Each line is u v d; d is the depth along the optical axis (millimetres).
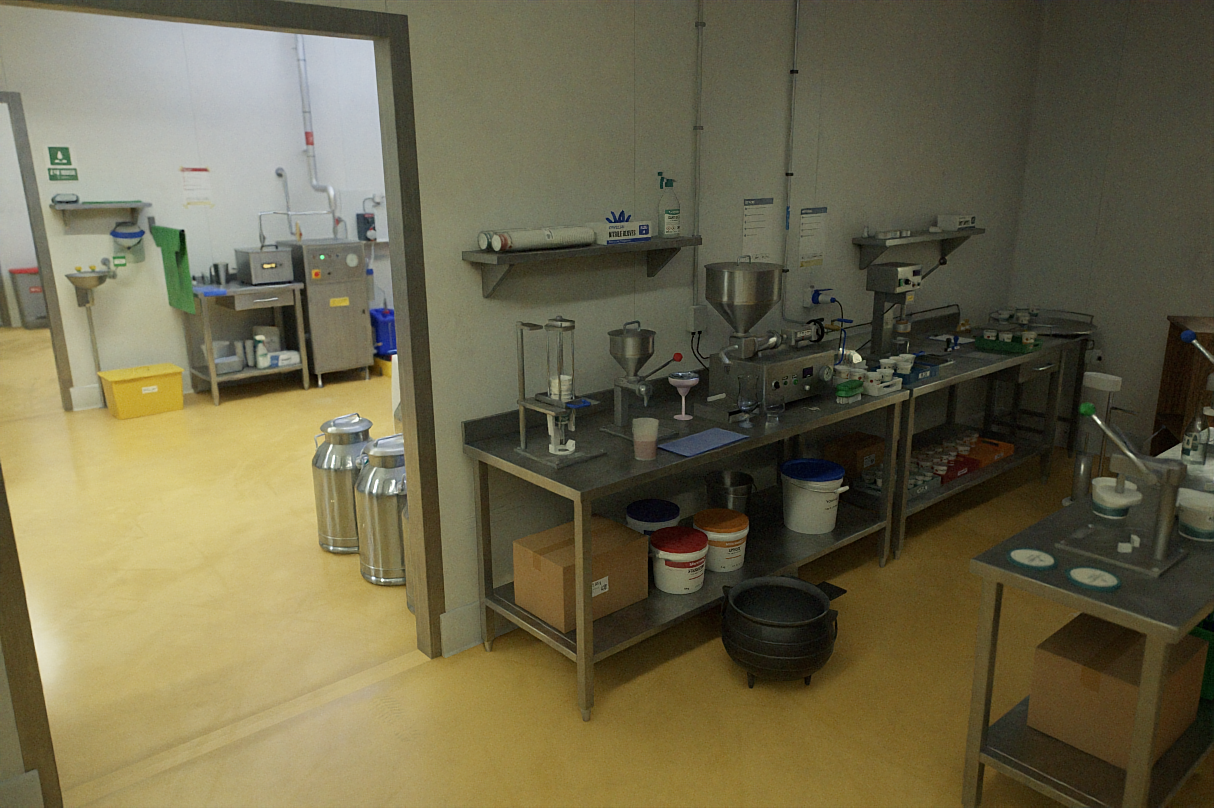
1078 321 5528
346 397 7233
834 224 4578
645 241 3504
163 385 6786
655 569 3442
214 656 3480
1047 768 2448
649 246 3469
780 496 4384
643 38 3537
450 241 3144
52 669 3415
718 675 3311
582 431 3398
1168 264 5270
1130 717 2404
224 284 7202
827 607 3155
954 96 5073
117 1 2373
